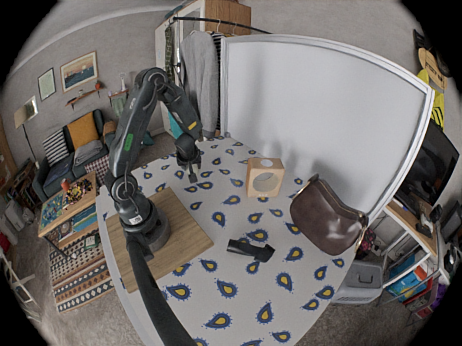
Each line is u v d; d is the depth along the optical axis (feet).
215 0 2.435
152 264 1.192
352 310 2.081
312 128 1.702
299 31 2.775
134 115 0.799
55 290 1.602
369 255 3.173
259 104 2.174
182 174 2.197
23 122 1.897
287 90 1.719
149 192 1.916
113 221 1.484
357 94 1.071
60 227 2.852
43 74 1.930
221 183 2.077
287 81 1.652
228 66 2.239
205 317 0.910
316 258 1.283
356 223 0.954
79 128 4.378
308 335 1.918
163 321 0.290
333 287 1.019
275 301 1.011
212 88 2.571
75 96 4.133
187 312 0.929
